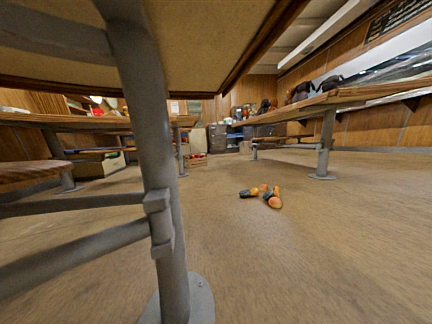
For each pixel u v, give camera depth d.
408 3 2.269
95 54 0.230
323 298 0.417
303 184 1.221
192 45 0.325
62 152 1.482
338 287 0.444
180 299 0.336
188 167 2.217
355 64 2.695
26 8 0.210
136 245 0.641
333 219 0.738
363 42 2.595
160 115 0.253
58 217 0.991
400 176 1.325
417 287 0.469
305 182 1.266
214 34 0.299
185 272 0.344
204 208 0.912
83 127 1.659
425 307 0.429
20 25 0.211
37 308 0.477
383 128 2.416
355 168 1.623
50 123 1.362
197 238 0.646
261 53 0.331
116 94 0.565
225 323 0.370
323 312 0.391
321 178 1.316
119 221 0.849
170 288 0.320
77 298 0.474
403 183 1.175
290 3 0.253
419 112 2.160
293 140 4.017
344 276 0.473
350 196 0.977
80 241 0.205
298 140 1.765
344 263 0.513
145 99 0.235
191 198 1.082
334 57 2.964
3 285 0.176
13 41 0.222
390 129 2.360
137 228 0.227
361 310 0.403
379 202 0.900
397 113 2.300
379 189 1.076
